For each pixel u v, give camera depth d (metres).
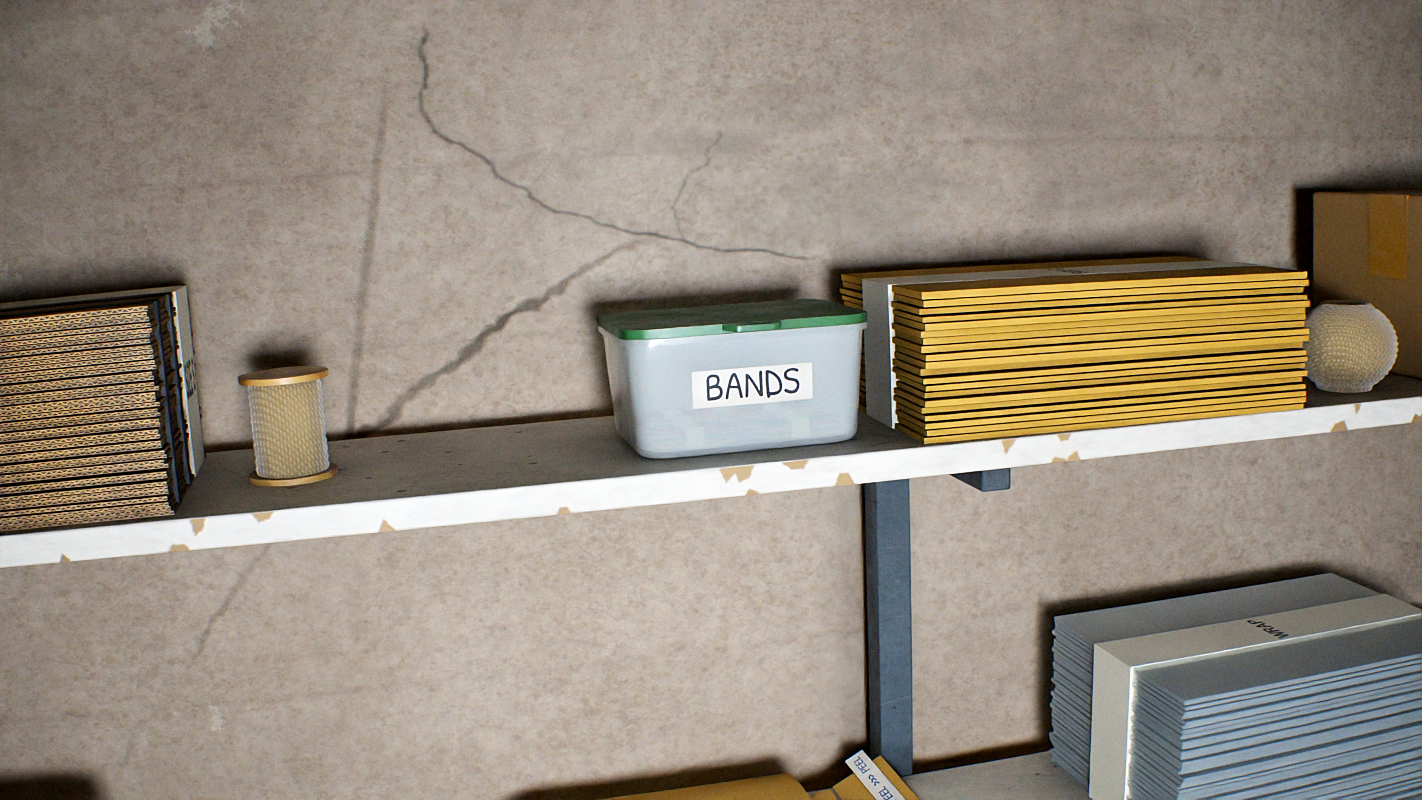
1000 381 0.914
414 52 1.054
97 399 0.793
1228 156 1.225
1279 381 0.959
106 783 1.097
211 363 1.060
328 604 1.114
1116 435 0.934
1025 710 1.277
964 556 1.234
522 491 0.849
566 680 1.171
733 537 1.182
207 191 1.037
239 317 1.059
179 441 0.888
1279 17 1.213
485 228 1.090
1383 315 1.011
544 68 1.078
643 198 1.114
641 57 1.094
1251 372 0.957
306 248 1.062
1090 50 1.177
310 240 1.061
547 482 0.857
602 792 1.197
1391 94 1.255
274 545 1.096
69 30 0.990
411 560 1.124
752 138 1.125
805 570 1.202
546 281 1.109
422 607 1.132
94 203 1.018
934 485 1.215
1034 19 1.161
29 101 0.993
